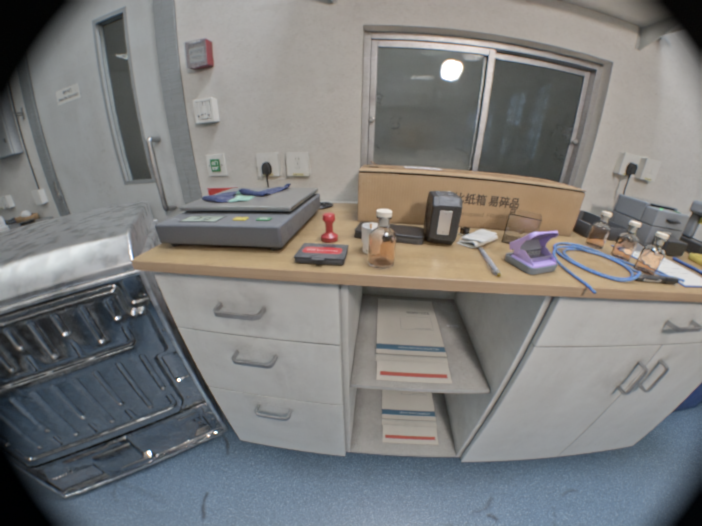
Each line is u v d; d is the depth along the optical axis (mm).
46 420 499
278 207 526
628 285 404
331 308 506
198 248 506
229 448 933
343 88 756
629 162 730
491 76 738
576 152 822
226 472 844
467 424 804
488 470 877
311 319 526
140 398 685
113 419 649
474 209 650
